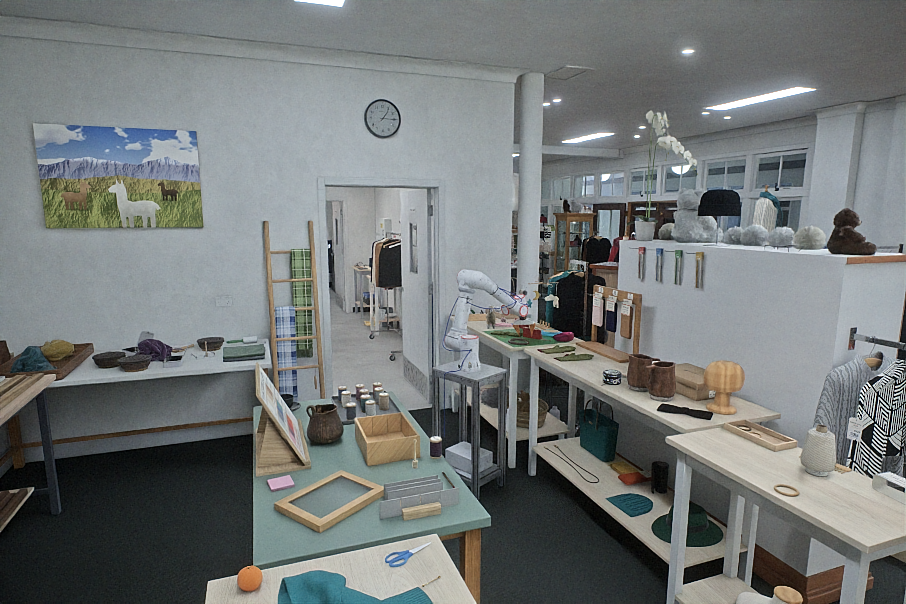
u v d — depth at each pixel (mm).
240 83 4085
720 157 8412
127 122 3878
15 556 2900
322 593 1265
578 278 4412
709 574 2764
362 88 4393
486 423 4750
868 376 2251
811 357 2419
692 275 3052
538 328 4353
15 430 3858
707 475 2094
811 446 1894
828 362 2348
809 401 2440
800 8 3346
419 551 1476
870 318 2368
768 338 2618
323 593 1260
